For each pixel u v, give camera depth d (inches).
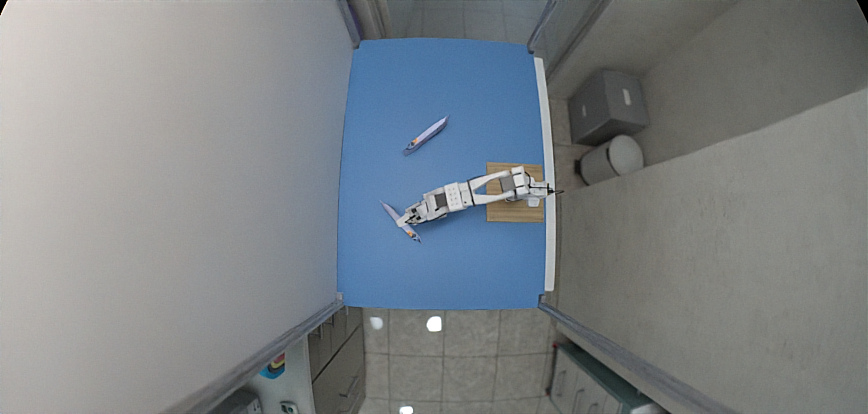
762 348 10.97
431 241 29.78
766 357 10.18
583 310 47.20
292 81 17.59
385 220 29.91
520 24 66.06
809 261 7.51
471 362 61.09
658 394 23.54
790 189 9.82
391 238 29.81
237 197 12.82
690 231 23.19
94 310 4.06
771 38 12.91
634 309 32.42
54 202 2.75
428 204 23.49
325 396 33.63
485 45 31.12
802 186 8.43
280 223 17.66
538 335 61.38
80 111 3.30
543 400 60.30
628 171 48.59
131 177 5.99
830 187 5.30
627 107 46.05
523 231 29.81
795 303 8.41
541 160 30.26
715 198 19.39
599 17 33.81
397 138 30.42
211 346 9.92
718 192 18.94
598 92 49.20
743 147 15.04
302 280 21.01
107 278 4.84
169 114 7.46
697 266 21.70
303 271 21.26
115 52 4.01
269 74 14.48
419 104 30.65
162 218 7.67
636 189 33.72
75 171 3.51
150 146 6.75
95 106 3.87
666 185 27.38
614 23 34.30
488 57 31.02
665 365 23.89
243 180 13.28
